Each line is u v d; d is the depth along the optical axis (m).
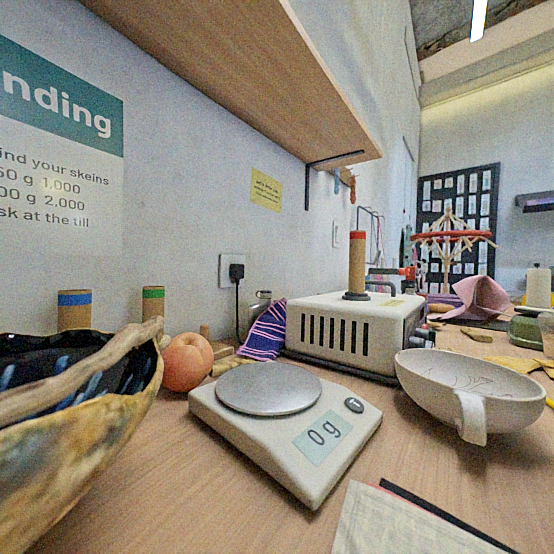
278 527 0.177
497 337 0.702
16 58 0.334
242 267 0.627
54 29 0.364
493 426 0.252
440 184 2.972
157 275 0.486
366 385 0.388
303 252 0.930
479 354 0.550
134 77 0.443
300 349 0.482
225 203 0.619
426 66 2.883
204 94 0.559
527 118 2.611
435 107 3.068
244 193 0.672
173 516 0.183
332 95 0.551
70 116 0.374
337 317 0.436
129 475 0.217
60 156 0.365
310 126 0.674
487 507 0.201
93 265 0.400
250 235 0.696
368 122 1.509
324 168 0.959
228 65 0.476
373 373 0.400
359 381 0.402
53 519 0.132
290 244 0.859
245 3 0.370
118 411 0.142
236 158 0.644
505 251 2.687
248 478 0.214
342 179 1.164
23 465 0.106
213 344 0.523
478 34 1.297
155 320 0.229
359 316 0.413
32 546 0.170
